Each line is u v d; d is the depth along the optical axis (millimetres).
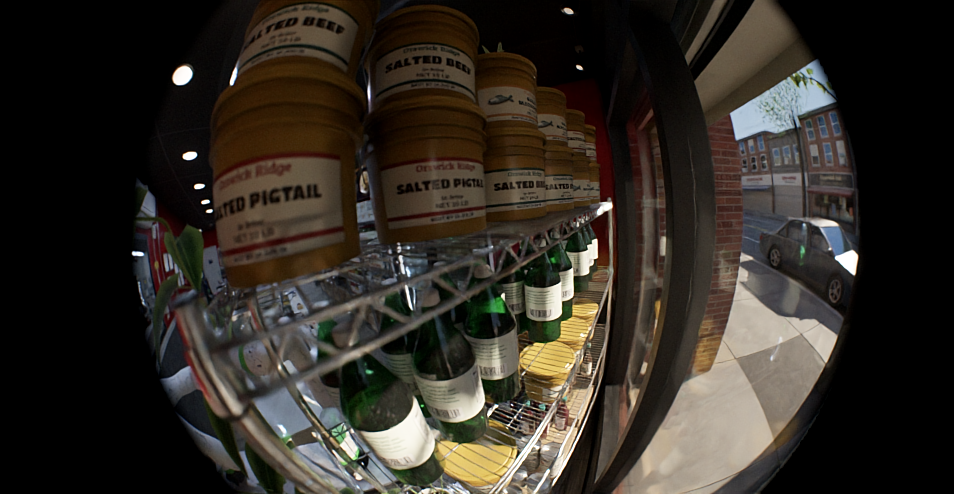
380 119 275
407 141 280
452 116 298
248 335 52
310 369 77
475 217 351
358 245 246
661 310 419
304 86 130
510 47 936
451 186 311
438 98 271
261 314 224
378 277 2690
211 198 1457
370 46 269
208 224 2724
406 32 246
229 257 107
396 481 457
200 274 122
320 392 567
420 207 299
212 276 3507
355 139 225
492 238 268
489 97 451
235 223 106
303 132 143
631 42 339
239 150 98
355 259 3074
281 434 450
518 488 488
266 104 102
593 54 965
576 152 850
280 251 137
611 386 1346
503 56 421
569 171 700
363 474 284
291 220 145
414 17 242
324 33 127
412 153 284
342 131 190
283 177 134
